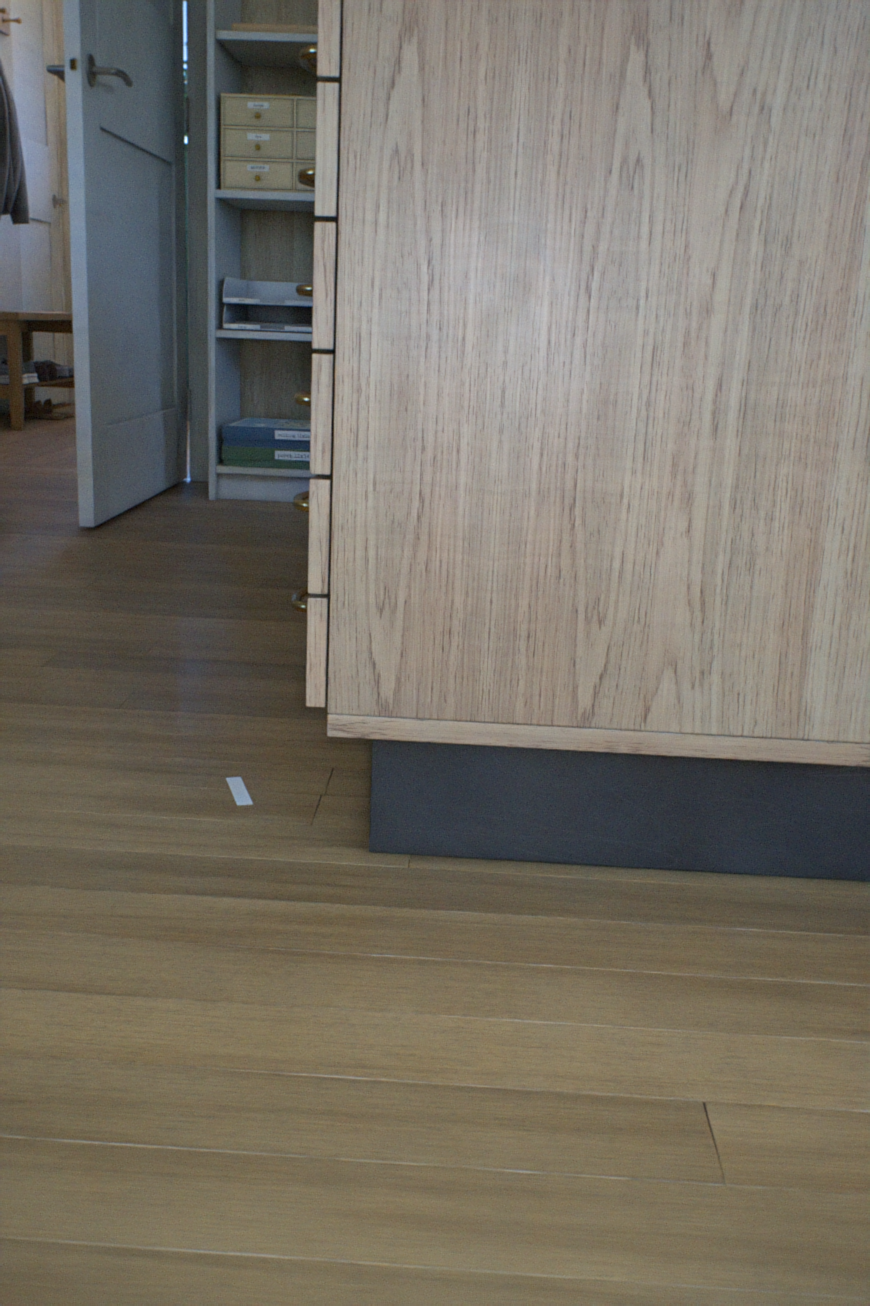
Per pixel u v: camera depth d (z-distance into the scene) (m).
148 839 1.188
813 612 1.078
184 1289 0.645
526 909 1.079
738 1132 0.791
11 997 0.908
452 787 1.158
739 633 1.086
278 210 3.454
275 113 3.086
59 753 1.405
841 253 1.000
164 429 3.374
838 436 1.038
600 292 1.017
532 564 1.079
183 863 1.140
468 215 1.006
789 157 0.983
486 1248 0.682
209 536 2.790
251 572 2.424
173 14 3.239
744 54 0.965
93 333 2.719
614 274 1.012
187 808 1.266
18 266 5.585
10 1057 0.836
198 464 3.667
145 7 2.982
